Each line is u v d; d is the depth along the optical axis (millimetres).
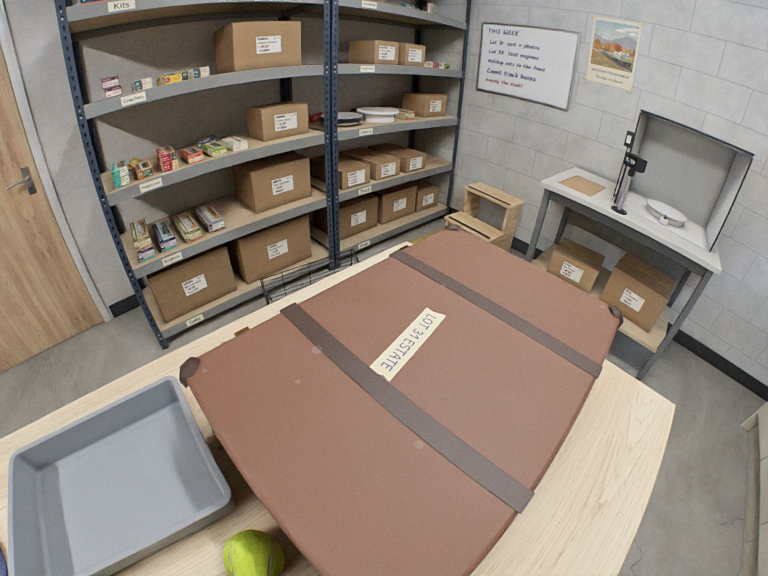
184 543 280
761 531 589
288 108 1551
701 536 749
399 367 342
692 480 955
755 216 1079
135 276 1315
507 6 1680
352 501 228
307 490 234
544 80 1770
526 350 362
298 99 1970
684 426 1192
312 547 195
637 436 397
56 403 1187
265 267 1915
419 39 2272
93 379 1355
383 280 463
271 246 1875
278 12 1528
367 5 1396
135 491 315
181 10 1097
